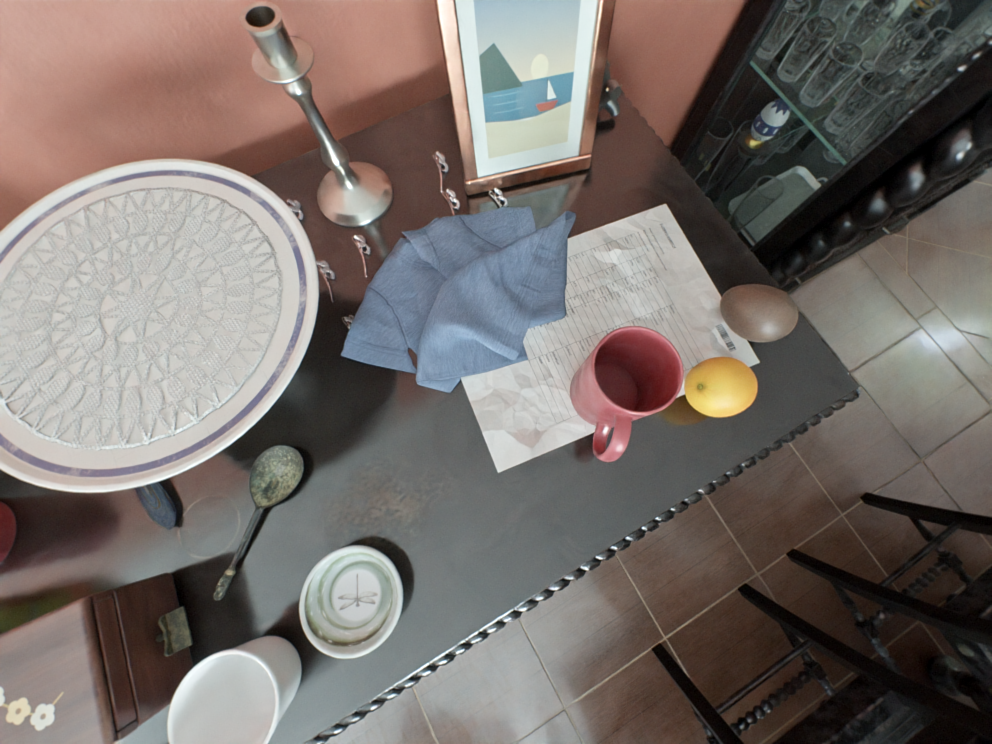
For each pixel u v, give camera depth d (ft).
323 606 1.058
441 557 1.127
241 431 0.833
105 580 1.095
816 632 3.157
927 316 4.830
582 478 1.190
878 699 2.489
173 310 0.909
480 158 1.323
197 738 0.881
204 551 1.118
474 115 1.195
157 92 1.262
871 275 4.958
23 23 1.005
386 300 1.316
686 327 1.320
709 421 1.242
